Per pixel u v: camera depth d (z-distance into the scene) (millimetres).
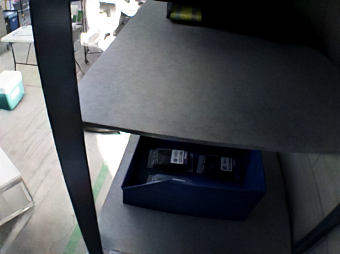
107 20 1889
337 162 307
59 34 190
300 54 385
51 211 1765
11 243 1456
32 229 1597
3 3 4984
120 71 324
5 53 4590
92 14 2057
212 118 236
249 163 531
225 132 216
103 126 234
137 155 595
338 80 295
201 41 420
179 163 582
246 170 540
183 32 461
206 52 378
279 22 498
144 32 458
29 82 3574
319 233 244
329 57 397
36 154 2329
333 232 228
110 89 287
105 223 478
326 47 411
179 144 651
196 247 408
